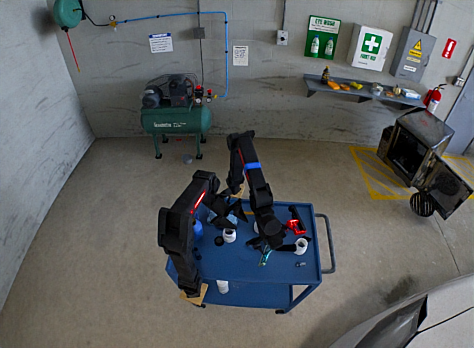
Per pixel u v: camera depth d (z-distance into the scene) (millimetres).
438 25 1541
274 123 2680
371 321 857
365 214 2034
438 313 649
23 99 1522
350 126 2641
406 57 1779
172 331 1330
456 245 1712
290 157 2590
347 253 1757
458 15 1393
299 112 2547
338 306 1452
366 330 798
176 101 2123
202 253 945
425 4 1424
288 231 1026
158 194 2182
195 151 2641
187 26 1851
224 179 2336
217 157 2570
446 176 1672
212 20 1813
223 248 964
